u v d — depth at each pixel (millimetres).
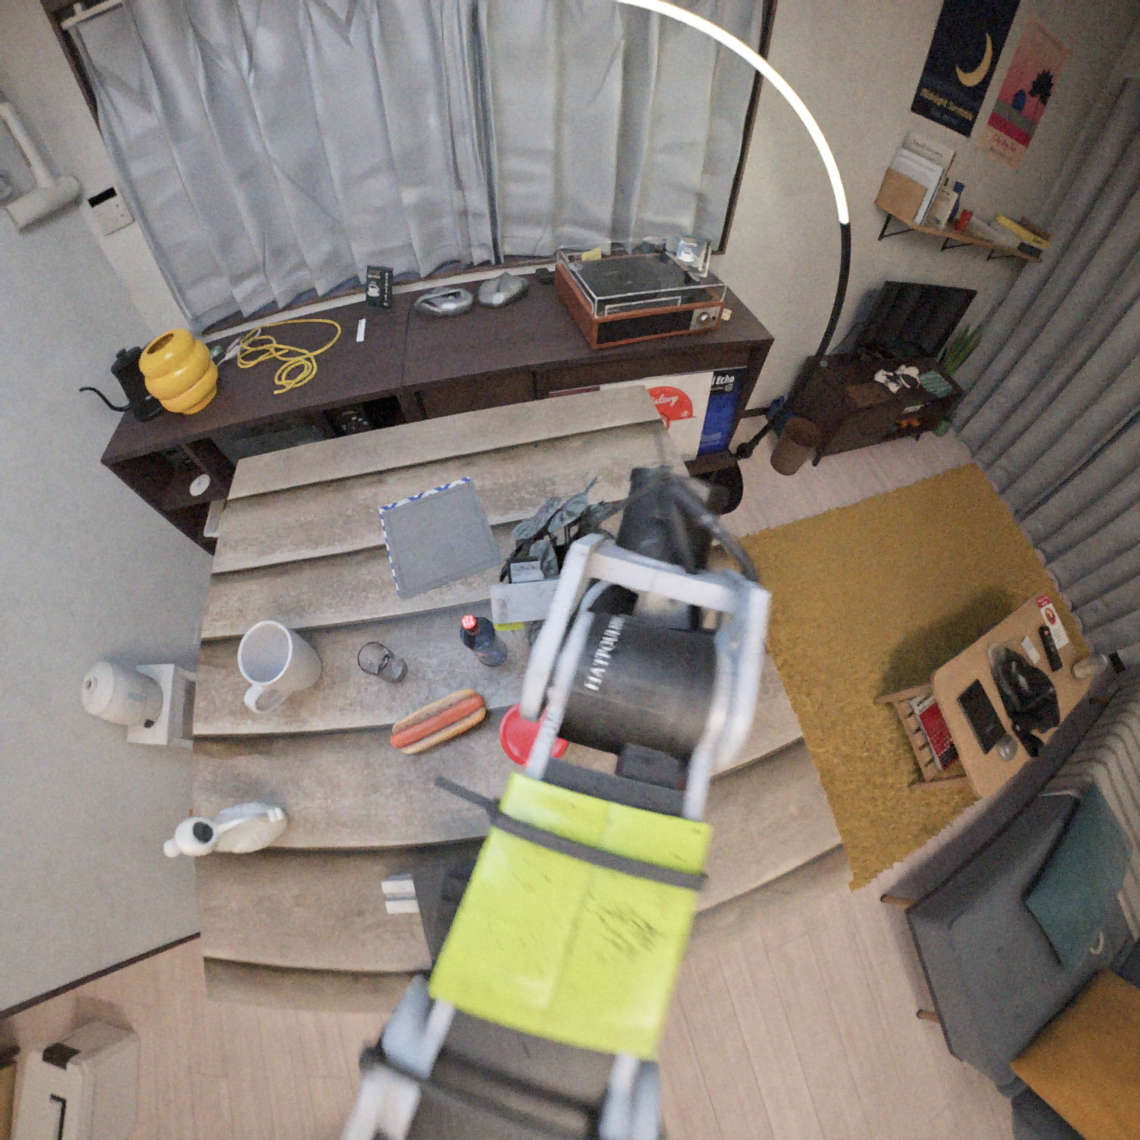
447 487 685
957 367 1863
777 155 1025
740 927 310
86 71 365
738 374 1119
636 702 128
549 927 79
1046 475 1510
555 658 145
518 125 864
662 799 111
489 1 589
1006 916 449
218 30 465
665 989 65
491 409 799
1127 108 624
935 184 930
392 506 658
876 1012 527
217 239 800
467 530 637
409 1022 53
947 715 841
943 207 1028
